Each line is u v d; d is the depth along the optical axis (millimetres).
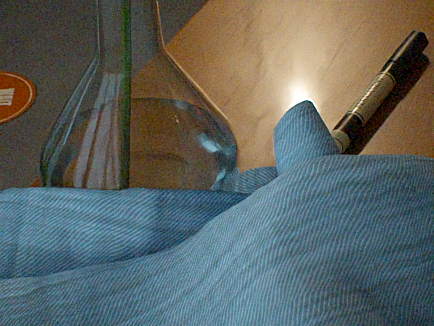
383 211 400
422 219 406
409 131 567
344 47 650
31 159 2116
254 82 617
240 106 595
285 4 703
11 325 406
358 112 562
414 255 399
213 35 669
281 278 379
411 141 559
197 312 400
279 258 385
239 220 407
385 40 656
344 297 376
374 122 576
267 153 554
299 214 394
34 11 2688
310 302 371
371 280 388
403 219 402
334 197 398
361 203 398
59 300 414
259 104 596
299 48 650
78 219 449
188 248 425
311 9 695
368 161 409
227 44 658
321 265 384
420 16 682
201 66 635
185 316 403
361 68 627
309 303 370
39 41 2547
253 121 581
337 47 650
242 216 407
